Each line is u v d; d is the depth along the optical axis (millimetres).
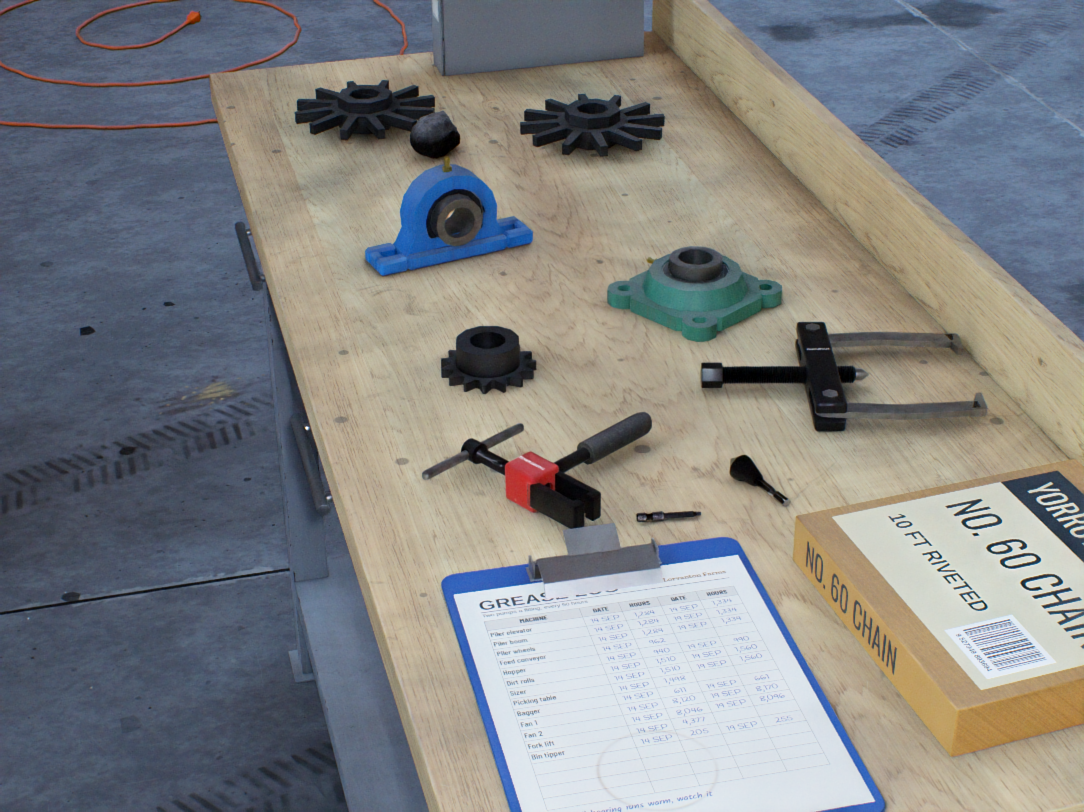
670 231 1917
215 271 3922
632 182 2028
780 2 5452
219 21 5358
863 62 4998
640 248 1882
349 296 1796
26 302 3807
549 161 2082
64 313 3761
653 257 1864
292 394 2504
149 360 3584
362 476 1513
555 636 1318
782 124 2052
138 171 4398
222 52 5124
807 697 1256
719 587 1367
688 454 1537
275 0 5521
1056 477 1424
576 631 1323
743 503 1472
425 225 1833
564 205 1977
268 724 2641
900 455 1532
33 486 3195
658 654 1299
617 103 2178
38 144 4555
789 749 1210
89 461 3264
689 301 1729
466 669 1293
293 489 2575
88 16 5416
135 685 2720
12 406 3436
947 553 1338
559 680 1275
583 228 1926
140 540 3048
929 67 4960
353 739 2350
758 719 1236
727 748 1211
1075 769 1195
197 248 4022
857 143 1882
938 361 1671
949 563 1327
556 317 1753
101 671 2749
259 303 3790
